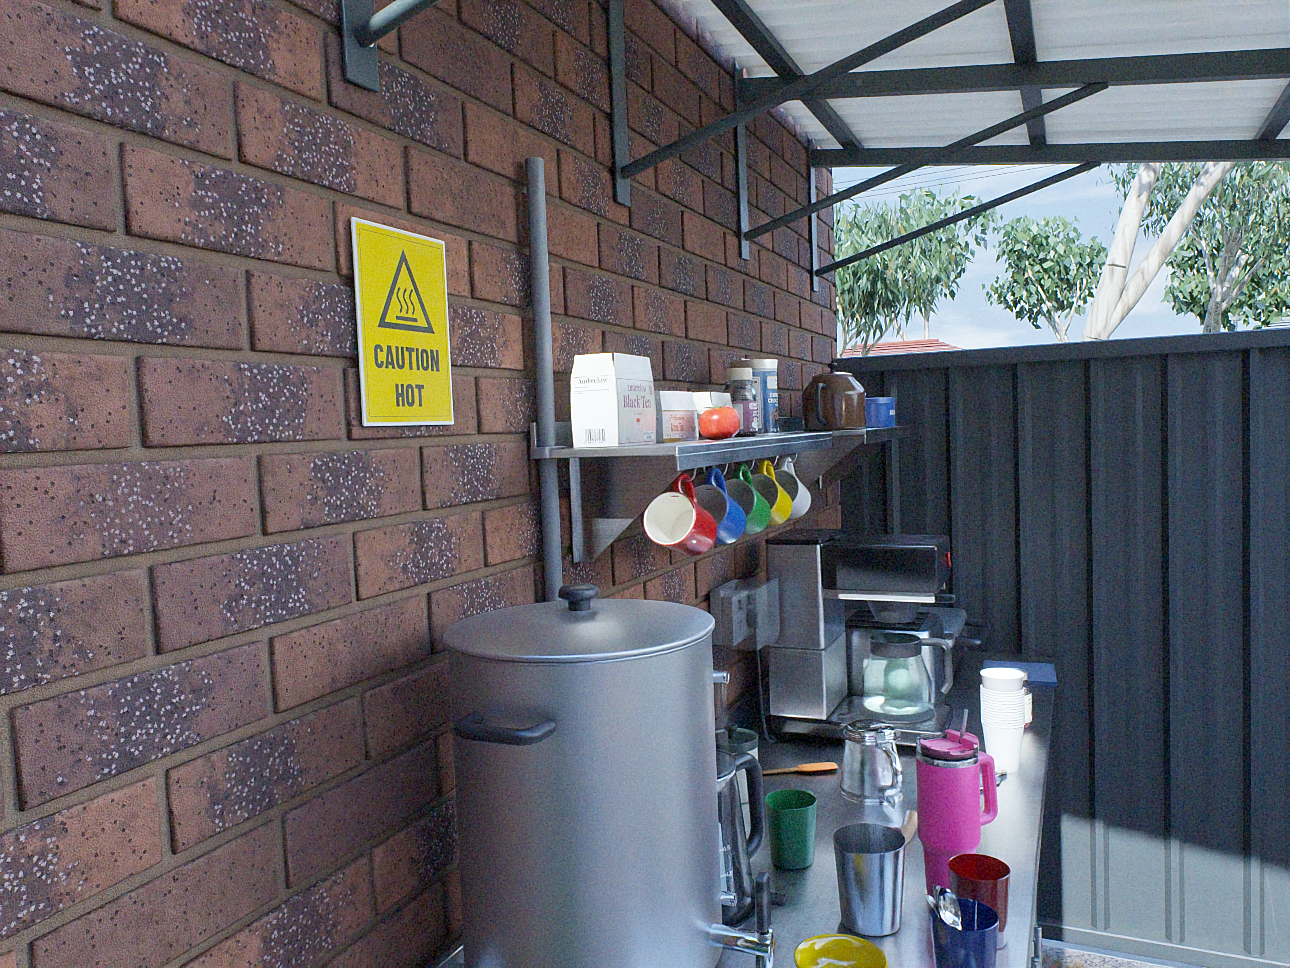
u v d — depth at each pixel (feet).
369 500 3.321
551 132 4.506
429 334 3.594
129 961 2.469
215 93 2.750
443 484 3.710
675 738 2.991
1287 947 8.413
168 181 2.601
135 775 2.515
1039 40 6.013
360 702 3.301
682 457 4.026
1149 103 7.065
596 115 4.940
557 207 4.551
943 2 5.546
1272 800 8.385
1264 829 8.426
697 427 5.121
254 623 2.851
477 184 3.945
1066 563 8.955
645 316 5.467
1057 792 9.130
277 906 2.951
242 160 2.843
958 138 8.366
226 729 2.759
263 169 2.935
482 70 3.992
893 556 6.321
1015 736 5.896
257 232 2.884
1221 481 8.378
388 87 3.441
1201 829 8.636
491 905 3.011
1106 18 5.617
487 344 3.996
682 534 4.633
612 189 5.092
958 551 9.289
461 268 3.841
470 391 3.881
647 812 2.935
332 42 3.182
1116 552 8.772
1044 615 9.072
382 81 3.411
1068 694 9.028
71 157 2.350
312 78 3.102
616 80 5.082
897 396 9.509
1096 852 8.952
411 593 3.560
